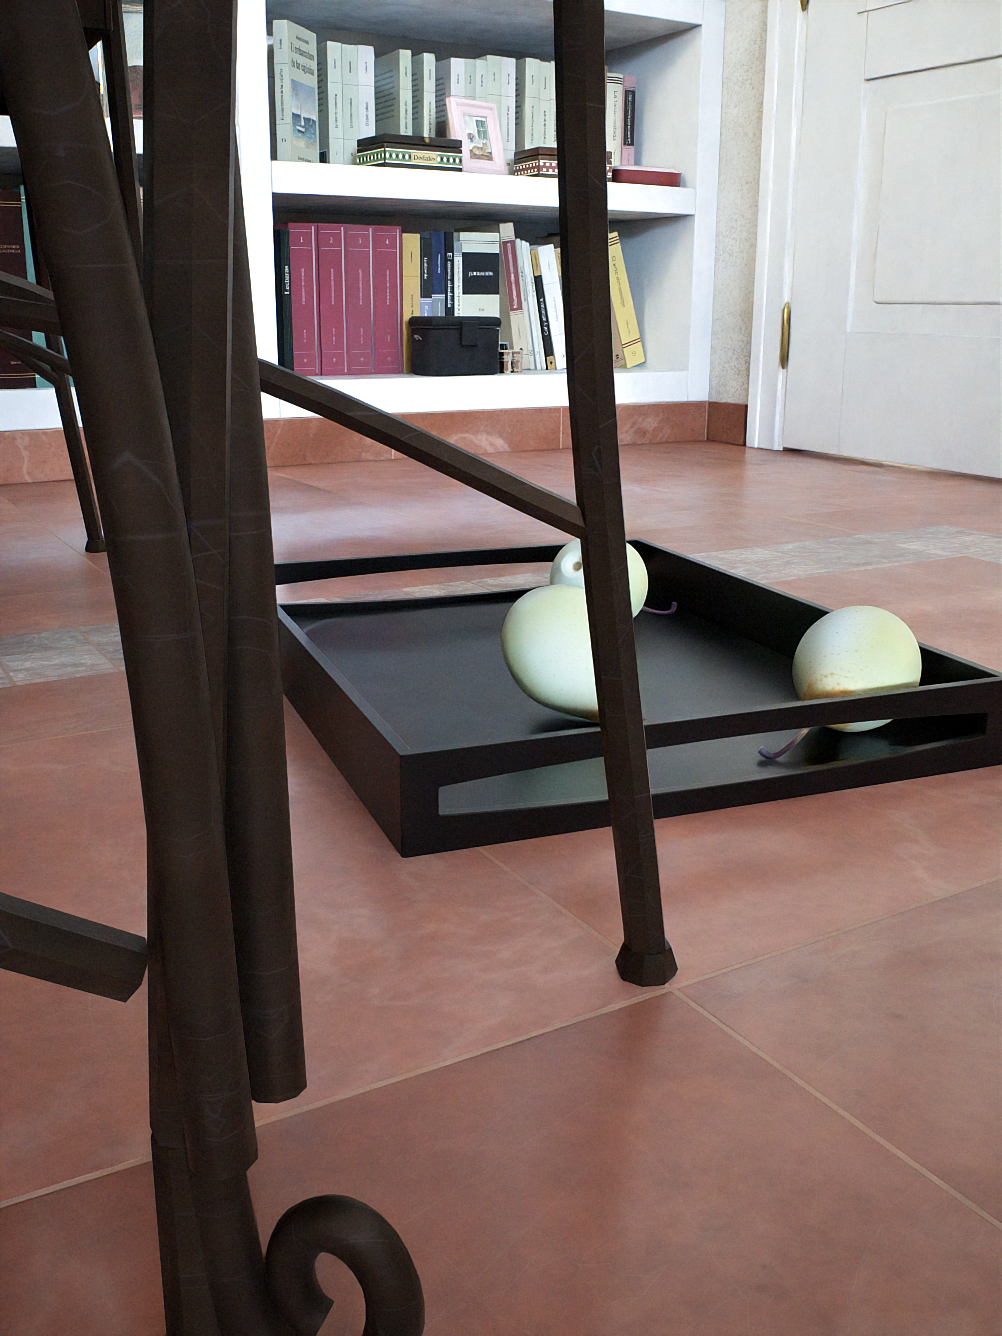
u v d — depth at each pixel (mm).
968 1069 409
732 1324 305
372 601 998
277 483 1765
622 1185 355
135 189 842
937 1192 351
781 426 2210
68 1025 432
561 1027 434
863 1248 330
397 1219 341
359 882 543
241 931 260
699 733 607
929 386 1914
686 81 2222
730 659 864
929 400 1918
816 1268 323
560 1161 365
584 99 368
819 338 2098
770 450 2218
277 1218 340
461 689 792
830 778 645
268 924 259
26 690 810
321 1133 377
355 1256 259
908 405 1955
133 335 198
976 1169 360
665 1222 340
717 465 1997
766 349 2202
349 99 2030
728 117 2216
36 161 187
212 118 205
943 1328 303
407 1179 357
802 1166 362
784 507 1579
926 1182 355
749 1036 429
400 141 1948
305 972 469
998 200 1763
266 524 244
